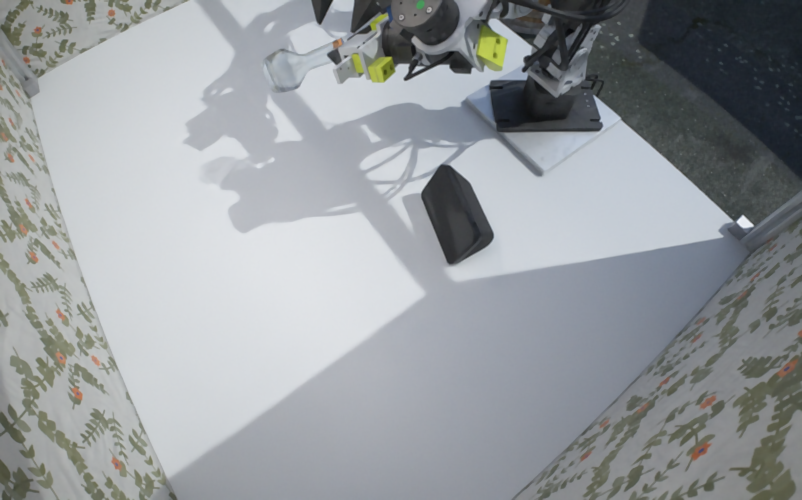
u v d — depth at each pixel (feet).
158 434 1.860
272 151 2.592
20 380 1.241
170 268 2.230
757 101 6.464
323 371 2.023
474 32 1.602
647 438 1.255
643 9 7.386
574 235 2.394
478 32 1.631
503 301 2.207
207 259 2.261
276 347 2.066
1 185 1.790
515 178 2.556
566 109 2.591
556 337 2.130
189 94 2.794
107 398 1.728
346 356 2.058
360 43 1.715
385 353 2.070
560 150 2.599
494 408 1.971
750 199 5.570
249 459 1.836
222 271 2.233
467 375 2.035
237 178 2.498
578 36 2.045
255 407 1.938
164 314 2.116
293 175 2.518
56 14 2.662
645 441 1.246
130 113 2.714
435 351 2.082
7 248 1.590
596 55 6.723
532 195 2.505
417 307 2.179
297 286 2.210
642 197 2.525
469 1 1.484
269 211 2.404
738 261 2.352
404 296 2.203
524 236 2.381
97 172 2.496
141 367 1.992
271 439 1.879
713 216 2.484
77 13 2.767
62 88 2.823
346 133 2.671
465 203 2.157
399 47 1.710
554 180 2.558
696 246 2.387
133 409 1.888
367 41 1.724
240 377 1.995
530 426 1.939
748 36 7.258
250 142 2.619
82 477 1.258
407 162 2.585
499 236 2.377
